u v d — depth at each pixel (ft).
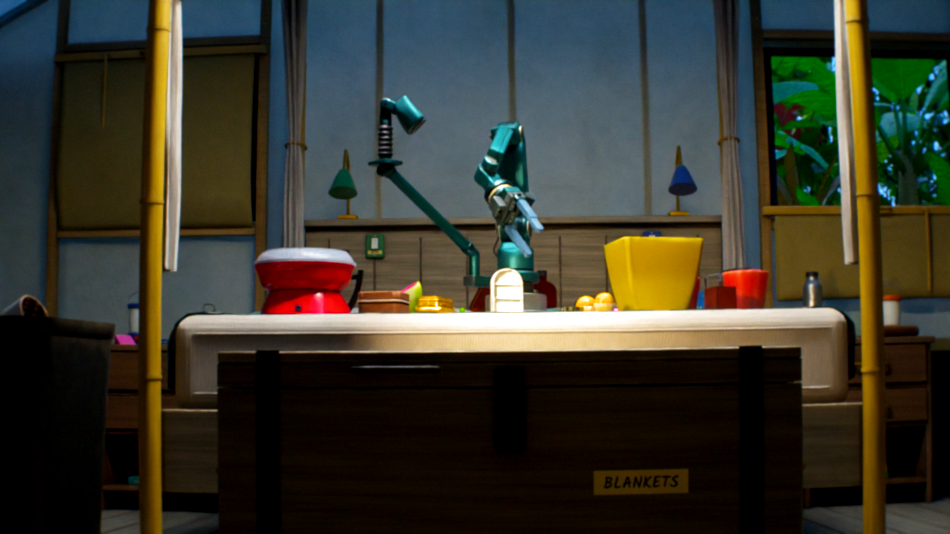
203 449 9.533
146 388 9.492
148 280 9.573
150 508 9.408
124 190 16.473
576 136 16.695
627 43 16.777
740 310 9.719
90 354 7.412
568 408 7.488
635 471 7.439
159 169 9.686
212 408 9.696
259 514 7.473
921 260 16.089
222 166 16.473
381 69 16.851
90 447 7.405
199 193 16.445
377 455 7.494
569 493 7.440
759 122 16.426
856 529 11.863
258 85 16.670
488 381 7.517
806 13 16.743
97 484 7.468
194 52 16.634
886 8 16.734
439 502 7.457
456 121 16.751
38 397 6.975
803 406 9.433
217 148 16.508
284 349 9.694
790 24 16.733
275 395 7.539
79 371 7.306
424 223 16.134
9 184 16.854
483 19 16.878
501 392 7.479
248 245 16.650
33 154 16.874
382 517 7.458
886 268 16.093
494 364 7.526
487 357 7.531
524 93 16.723
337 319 9.749
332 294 10.842
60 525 7.105
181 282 16.622
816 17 16.730
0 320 6.947
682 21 16.779
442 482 7.468
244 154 16.516
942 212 16.140
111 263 16.703
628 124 16.656
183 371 9.713
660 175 16.576
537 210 16.604
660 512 7.413
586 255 16.171
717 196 16.534
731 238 15.756
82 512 7.315
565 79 16.766
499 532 7.430
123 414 14.673
